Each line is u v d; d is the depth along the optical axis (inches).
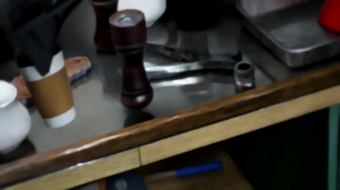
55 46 43.99
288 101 52.22
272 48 56.43
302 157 60.91
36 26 43.24
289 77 54.29
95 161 49.04
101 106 53.58
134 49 49.54
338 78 52.82
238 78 53.07
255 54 57.09
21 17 43.27
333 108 54.83
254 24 57.26
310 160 59.65
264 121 52.22
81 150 48.34
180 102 53.09
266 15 61.37
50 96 45.40
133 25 48.76
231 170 75.03
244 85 53.18
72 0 42.43
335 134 55.90
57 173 48.45
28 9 43.59
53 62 44.99
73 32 62.25
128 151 49.55
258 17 61.21
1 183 47.39
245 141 72.07
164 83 55.14
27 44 43.59
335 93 53.27
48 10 42.83
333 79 52.71
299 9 61.70
